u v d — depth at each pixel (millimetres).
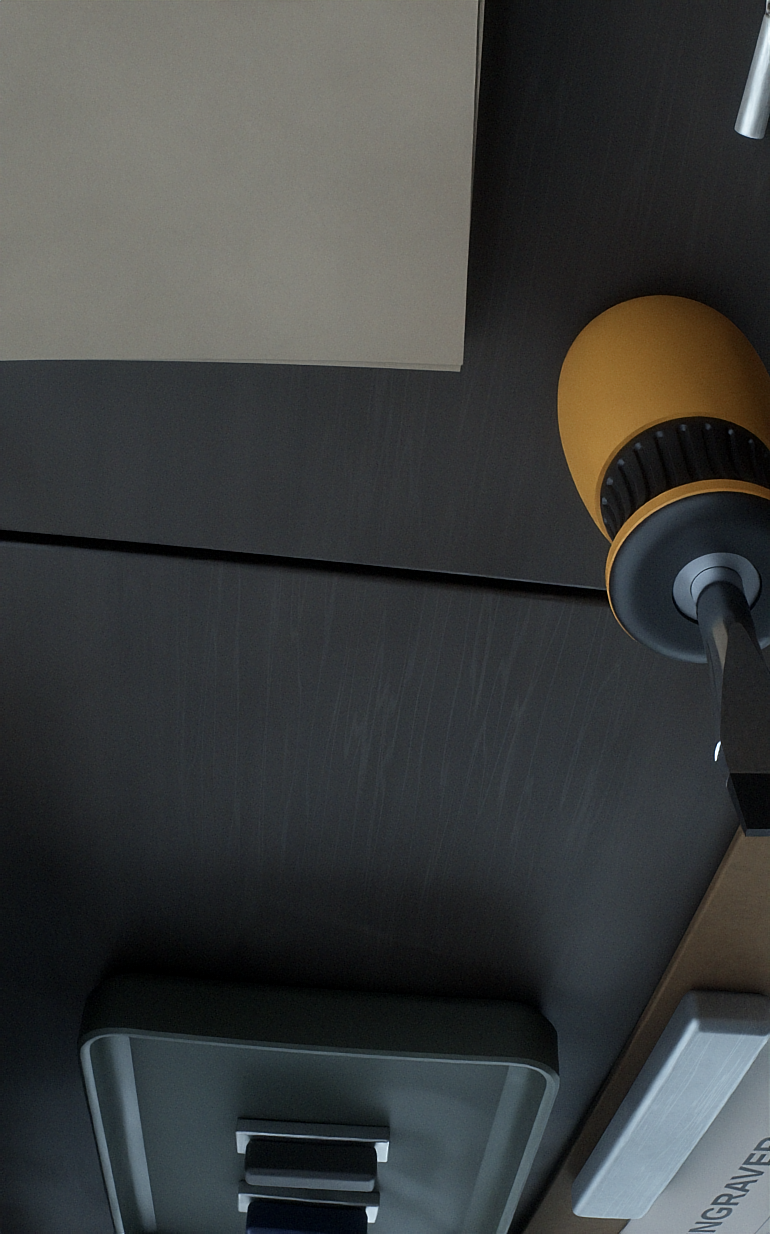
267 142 172
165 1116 343
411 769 262
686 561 158
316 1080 327
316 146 172
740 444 167
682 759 257
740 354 180
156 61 165
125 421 215
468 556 229
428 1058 291
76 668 249
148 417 214
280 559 235
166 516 227
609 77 175
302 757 261
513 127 181
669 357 176
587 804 266
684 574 160
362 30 161
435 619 238
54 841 280
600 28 170
